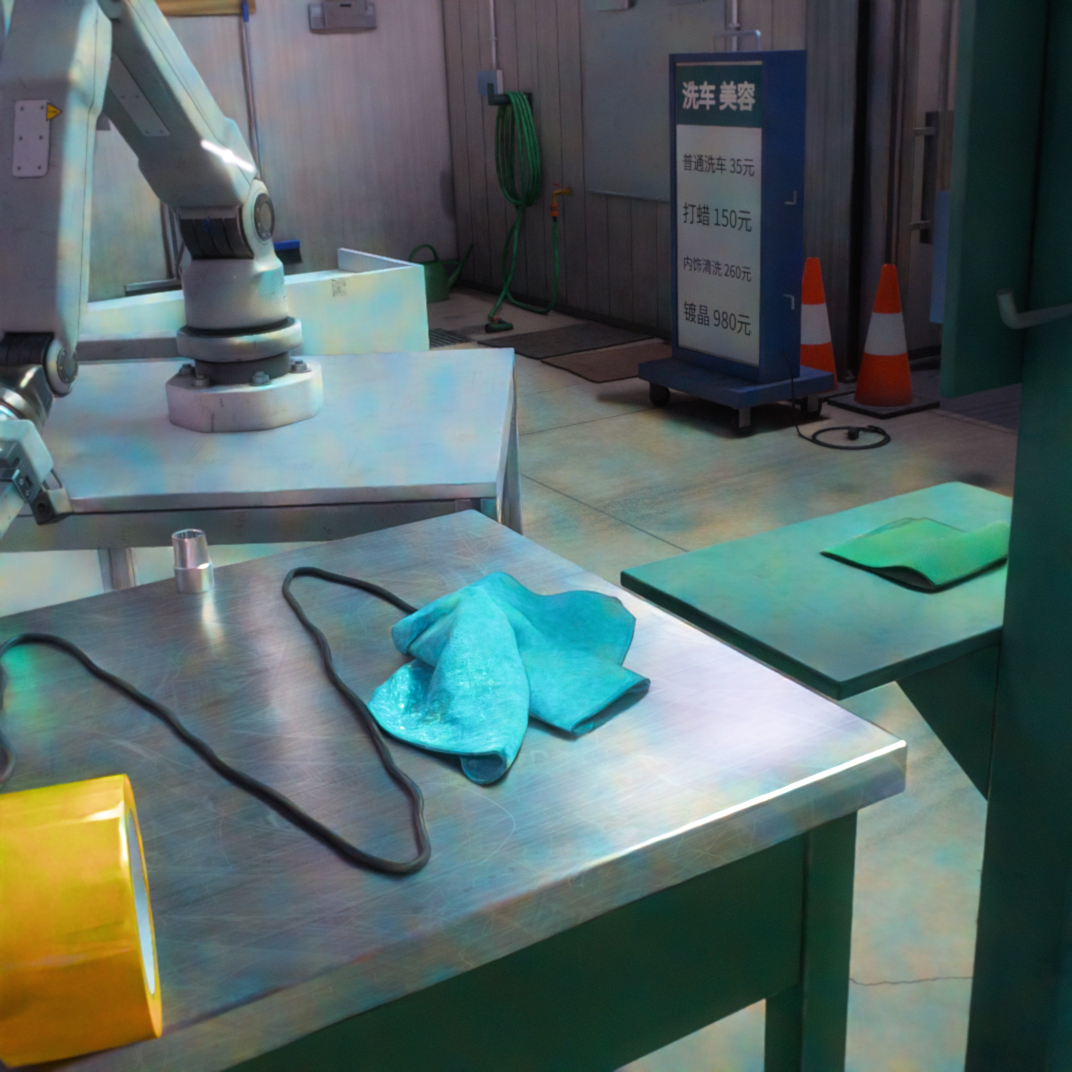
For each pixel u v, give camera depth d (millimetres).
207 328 1457
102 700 908
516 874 698
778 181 4337
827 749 806
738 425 4536
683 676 907
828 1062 889
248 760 822
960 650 1178
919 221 5068
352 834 740
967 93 1008
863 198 5108
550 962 740
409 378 1667
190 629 1015
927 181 5027
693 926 792
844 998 879
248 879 703
